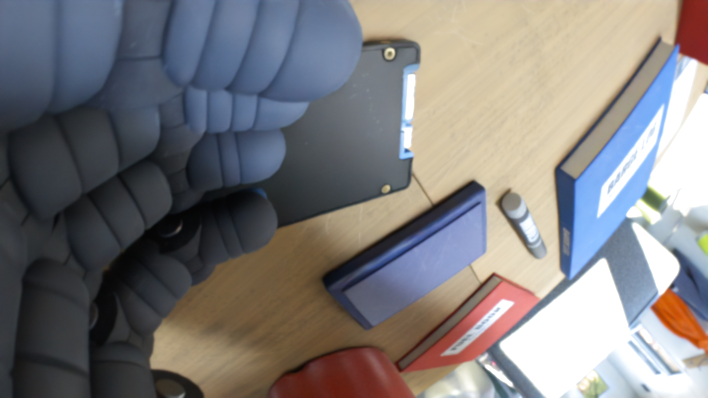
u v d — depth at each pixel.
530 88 0.155
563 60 0.153
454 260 0.202
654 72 0.190
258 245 0.094
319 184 0.126
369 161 0.130
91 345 0.054
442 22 0.111
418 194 0.166
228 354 0.183
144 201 0.062
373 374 0.223
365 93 0.110
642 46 0.185
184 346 0.161
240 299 0.157
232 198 0.093
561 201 0.252
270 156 0.080
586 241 0.324
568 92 0.173
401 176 0.143
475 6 0.112
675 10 0.181
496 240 0.242
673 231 0.973
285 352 0.209
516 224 0.216
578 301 0.505
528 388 0.499
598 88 0.187
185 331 0.154
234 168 0.077
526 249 0.289
